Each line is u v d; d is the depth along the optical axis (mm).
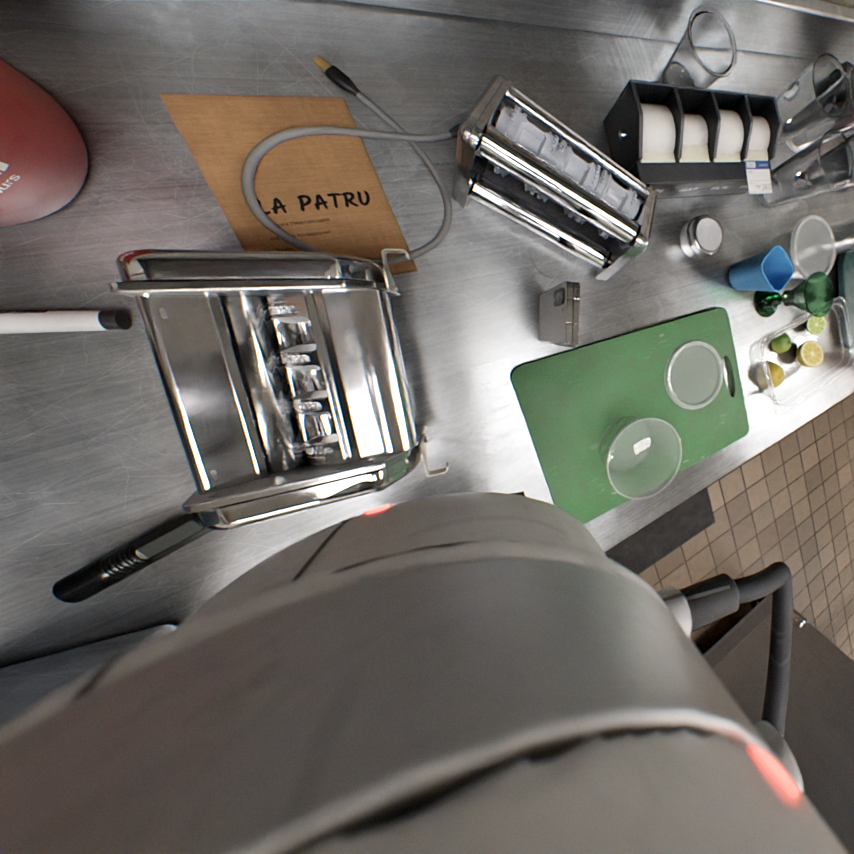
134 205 298
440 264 413
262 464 288
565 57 465
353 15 358
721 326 627
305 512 370
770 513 2086
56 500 291
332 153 355
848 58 737
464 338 432
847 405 2404
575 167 393
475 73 415
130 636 307
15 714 244
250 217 330
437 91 398
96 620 306
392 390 323
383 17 370
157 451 316
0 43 262
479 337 441
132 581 315
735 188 586
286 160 339
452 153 410
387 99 377
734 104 522
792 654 1621
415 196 396
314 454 308
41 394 283
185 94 305
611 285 525
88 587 288
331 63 352
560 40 460
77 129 278
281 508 278
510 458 471
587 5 432
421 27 386
